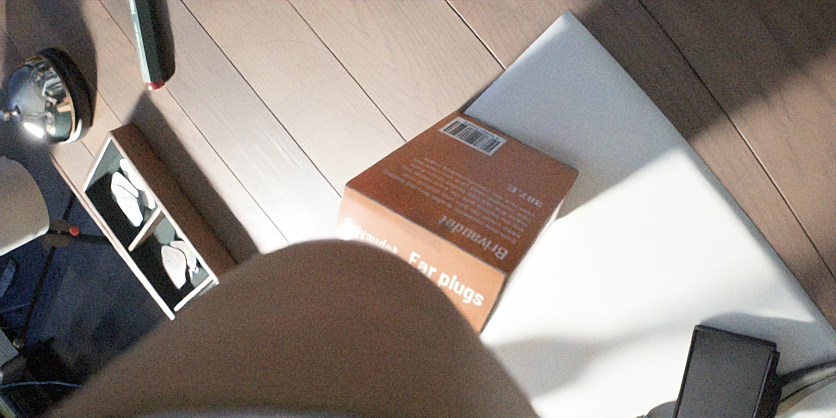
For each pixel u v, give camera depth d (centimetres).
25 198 54.2
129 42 38.3
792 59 19.9
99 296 280.2
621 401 31.0
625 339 29.2
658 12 21.7
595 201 26.8
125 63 39.5
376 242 21.0
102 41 39.8
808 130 20.6
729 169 23.0
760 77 20.8
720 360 25.7
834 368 22.9
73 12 40.2
